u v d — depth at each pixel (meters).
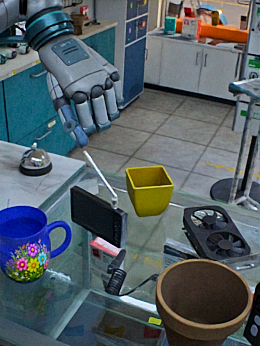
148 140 3.361
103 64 0.526
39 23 0.501
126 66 3.541
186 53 3.941
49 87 0.515
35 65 2.213
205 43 3.866
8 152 1.159
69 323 1.247
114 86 0.534
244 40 3.985
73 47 0.515
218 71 3.912
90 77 0.502
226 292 0.659
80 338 1.205
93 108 0.517
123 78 3.560
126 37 3.372
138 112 3.813
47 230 0.745
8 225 0.767
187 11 4.094
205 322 0.696
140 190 0.879
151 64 4.141
